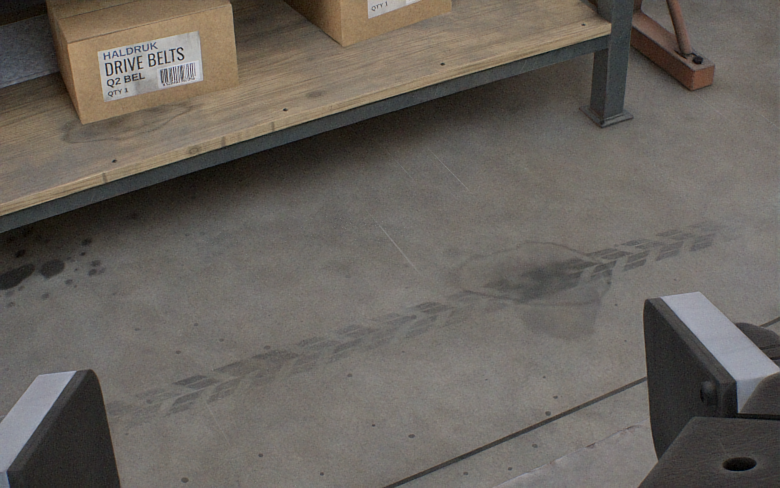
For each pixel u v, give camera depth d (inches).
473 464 70.38
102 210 89.45
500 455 70.86
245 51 89.23
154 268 84.29
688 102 99.25
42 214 77.76
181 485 69.43
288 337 78.82
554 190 90.32
